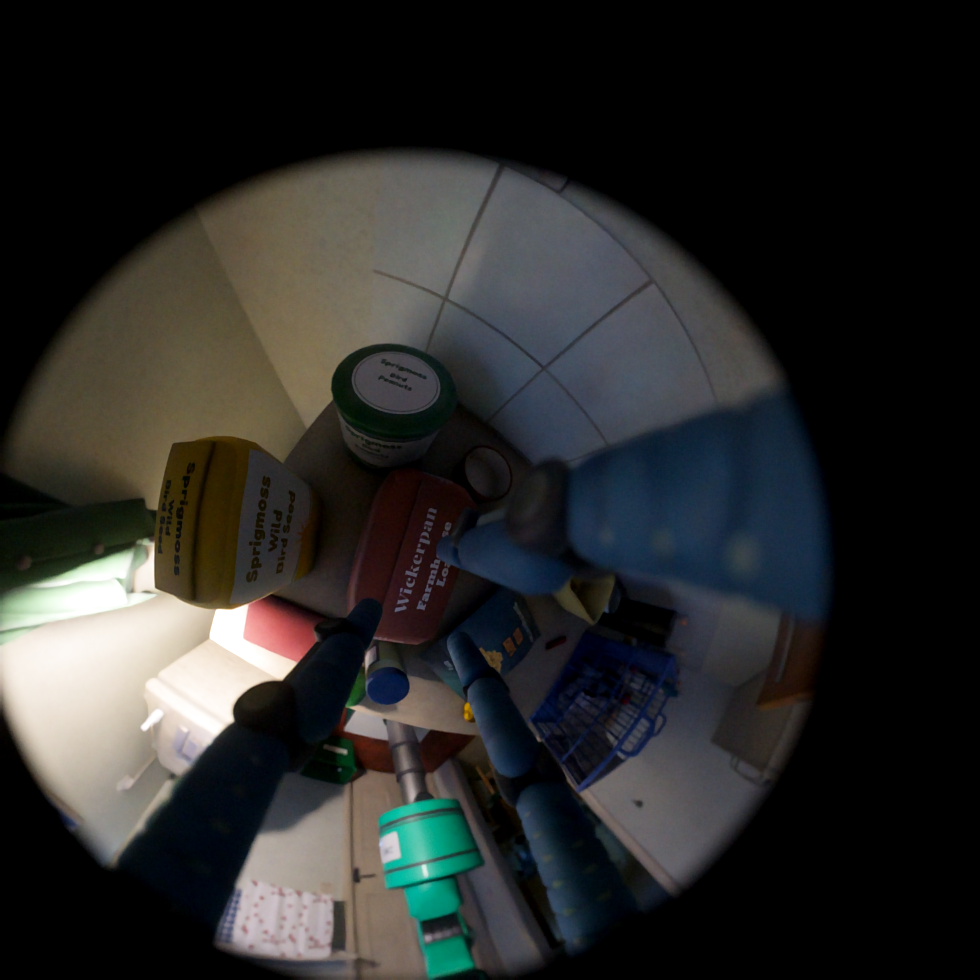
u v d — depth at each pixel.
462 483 0.275
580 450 0.223
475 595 0.334
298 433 0.677
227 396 0.287
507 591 0.304
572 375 0.132
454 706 0.363
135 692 0.271
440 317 0.140
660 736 0.409
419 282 0.099
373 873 0.470
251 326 0.192
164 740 0.278
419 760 0.694
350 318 0.175
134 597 0.185
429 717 0.356
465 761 1.665
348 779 1.074
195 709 0.334
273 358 0.302
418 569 0.190
